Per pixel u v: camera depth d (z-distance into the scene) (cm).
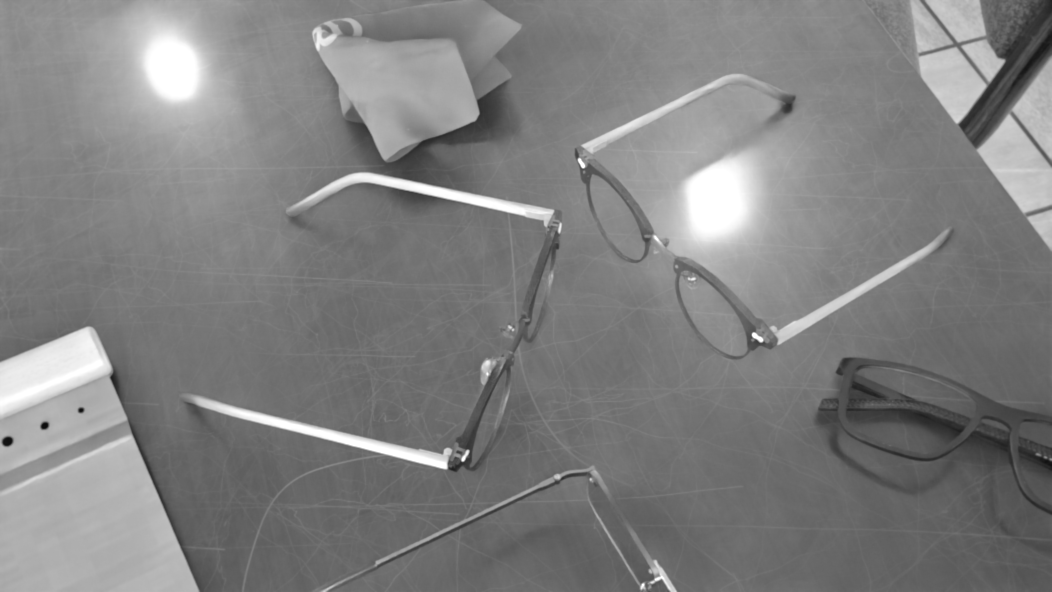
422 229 63.4
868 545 53.3
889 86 69.3
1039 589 52.1
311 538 53.5
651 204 64.4
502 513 54.2
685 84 69.4
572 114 68.1
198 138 67.1
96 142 66.9
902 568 52.6
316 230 63.4
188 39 71.6
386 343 59.4
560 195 64.7
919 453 53.9
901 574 52.5
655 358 58.8
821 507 54.3
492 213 64.0
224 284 61.4
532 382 58.1
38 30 72.1
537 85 69.4
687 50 71.0
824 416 57.0
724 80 65.0
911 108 68.3
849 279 61.5
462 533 53.6
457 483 55.0
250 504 54.4
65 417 56.1
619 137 62.2
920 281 61.5
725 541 53.4
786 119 67.9
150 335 59.6
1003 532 53.6
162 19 72.6
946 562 52.8
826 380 58.1
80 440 55.7
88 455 53.7
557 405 57.4
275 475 55.3
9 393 55.3
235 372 58.4
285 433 56.5
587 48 71.1
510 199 64.6
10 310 60.5
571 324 60.0
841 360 57.4
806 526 53.8
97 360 56.4
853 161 66.1
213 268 62.0
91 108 68.4
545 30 72.0
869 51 71.0
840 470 55.4
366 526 53.8
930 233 63.2
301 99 68.8
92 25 72.3
